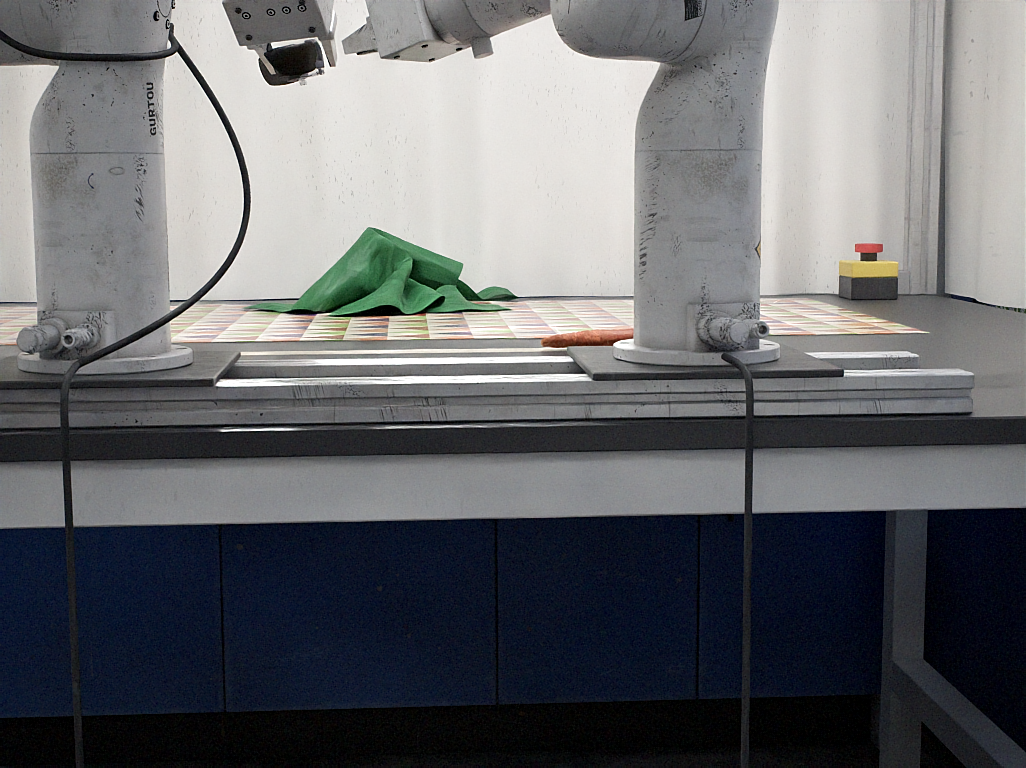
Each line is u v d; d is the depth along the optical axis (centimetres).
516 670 253.2
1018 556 229.8
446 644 251.9
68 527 102.3
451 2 139.6
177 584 247.8
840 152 233.9
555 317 195.5
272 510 110.0
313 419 109.5
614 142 230.2
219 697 250.6
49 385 106.6
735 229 113.1
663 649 254.3
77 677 103.7
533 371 122.3
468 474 110.6
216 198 228.3
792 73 231.5
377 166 229.9
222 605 250.9
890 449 112.4
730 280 113.4
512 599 251.6
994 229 212.1
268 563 248.2
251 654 250.0
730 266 113.2
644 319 115.8
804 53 232.0
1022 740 229.3
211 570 247.8
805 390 111.7
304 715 258.1
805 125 233.7
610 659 254.0
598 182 231.2
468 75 228.6
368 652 251.2
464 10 139.4
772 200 232.7
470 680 252.9
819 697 263.4
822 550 253.8
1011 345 160.0
